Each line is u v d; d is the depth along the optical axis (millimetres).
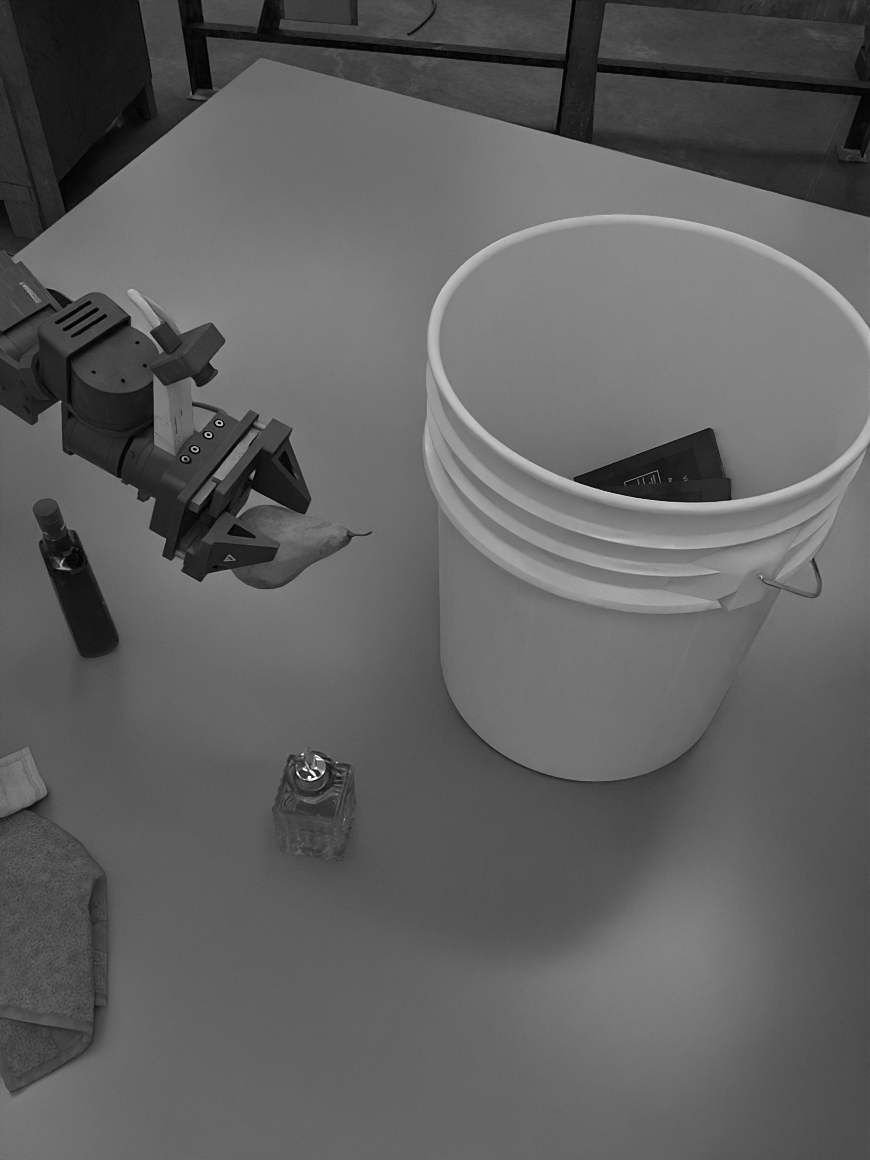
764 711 970
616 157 1558
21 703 952
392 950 824
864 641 1023
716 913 850
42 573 1044
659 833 892
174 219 1426
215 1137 739
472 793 910
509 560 709
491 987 809
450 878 862
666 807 907
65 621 1009
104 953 810
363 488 1129
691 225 802
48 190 2259
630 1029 793
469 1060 776
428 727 949
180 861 864
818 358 781
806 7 1799
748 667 1000
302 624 1015
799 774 931
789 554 704
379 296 1335
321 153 1540
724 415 892
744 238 792
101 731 936
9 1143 733
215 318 1298
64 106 2637
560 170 1531
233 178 1492
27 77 2070
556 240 804
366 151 1547
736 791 919
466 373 828
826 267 1403
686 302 846
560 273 828
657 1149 743
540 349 878
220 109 1609
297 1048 777
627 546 660
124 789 902
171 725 942
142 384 695
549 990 809
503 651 810
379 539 1085
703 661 783
